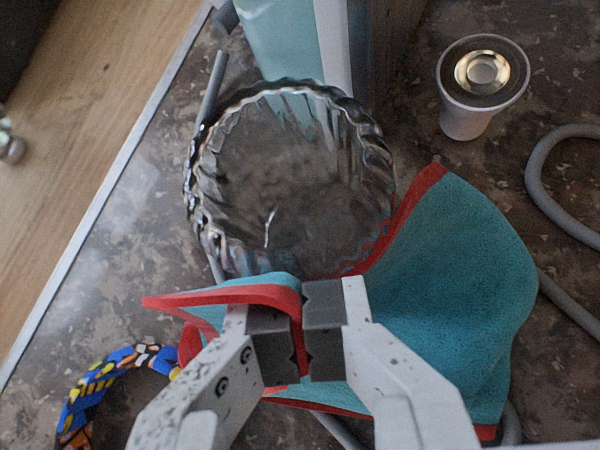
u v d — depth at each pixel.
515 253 0.156
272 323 0.083
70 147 0.449
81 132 0.451
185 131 0.234
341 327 0.080
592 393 0.165
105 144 0.440
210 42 0.247
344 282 0.091
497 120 0.201
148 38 0.466
